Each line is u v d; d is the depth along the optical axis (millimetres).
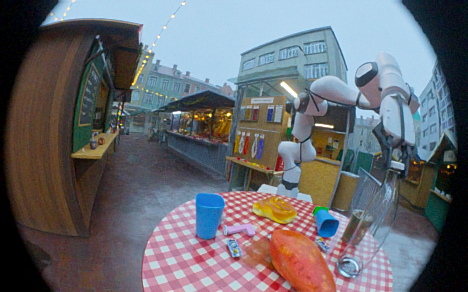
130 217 1455
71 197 663
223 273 190
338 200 2598
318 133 4483
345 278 134
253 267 210
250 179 2200
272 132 1874
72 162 734
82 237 702
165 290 125
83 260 467
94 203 1347
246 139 2139
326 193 2419
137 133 13213
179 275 165
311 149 769
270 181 1905
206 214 262
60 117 531
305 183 2809
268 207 414
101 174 2193
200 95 3318
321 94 492
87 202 1059
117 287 460
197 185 3178
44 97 324
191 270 184
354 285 102
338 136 3905
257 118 2075
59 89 451
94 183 1545
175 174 3611
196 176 3798
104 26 569
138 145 6643
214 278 175
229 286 161
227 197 535
